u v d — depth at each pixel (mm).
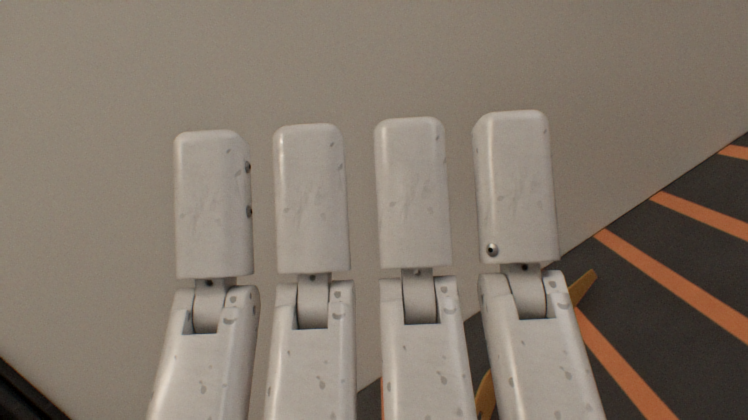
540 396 73
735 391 264
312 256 86
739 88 436
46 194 476
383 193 87
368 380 531
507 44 429
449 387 75
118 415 550
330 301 86
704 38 425
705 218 391
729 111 442
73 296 507
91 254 493
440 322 82
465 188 467
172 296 505
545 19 422
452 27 425
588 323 382
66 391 541
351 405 76
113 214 480
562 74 435
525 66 434
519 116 86
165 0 423
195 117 452
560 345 77
